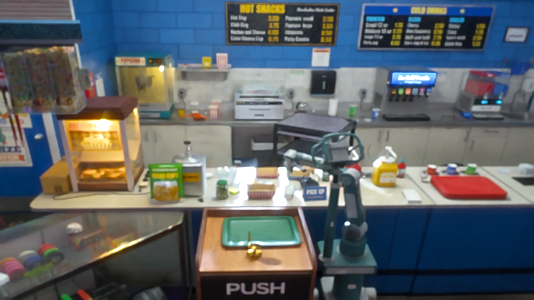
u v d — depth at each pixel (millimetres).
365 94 5265
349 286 2388
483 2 4869
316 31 4919
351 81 5220
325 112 5208
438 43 5018
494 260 2931
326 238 2237
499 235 2832
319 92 5148
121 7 4713
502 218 2768
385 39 4967
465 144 5021
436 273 2943
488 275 2993
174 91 5174
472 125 4866
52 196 2687
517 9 4923
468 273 2957
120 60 4492
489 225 2789
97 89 4205
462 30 4960
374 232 2784
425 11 4842
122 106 2589
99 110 2514
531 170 3134
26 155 3976
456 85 5307
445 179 2955
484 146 5046
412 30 4934
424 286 3013
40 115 3805
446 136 4961
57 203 2596
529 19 4982
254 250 2058
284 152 4390
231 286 2006
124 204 2595
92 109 2510
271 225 2342
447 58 5151
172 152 4896
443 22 4908
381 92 4989
